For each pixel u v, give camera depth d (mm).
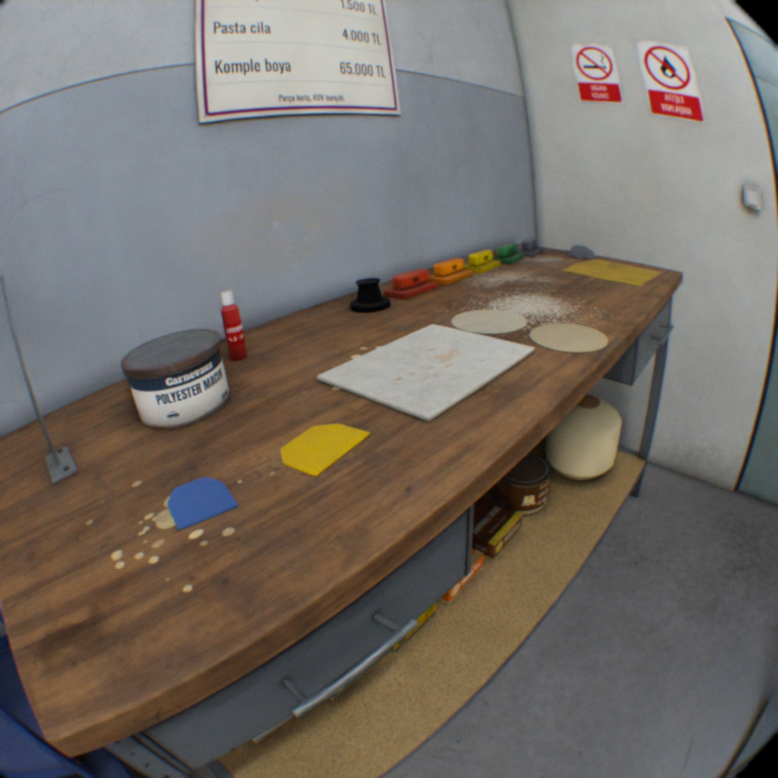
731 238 1186
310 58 909
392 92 1110
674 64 1001
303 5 830
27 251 637
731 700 654
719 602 1029
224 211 913
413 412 602
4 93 453
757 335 1227
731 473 1465
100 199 715
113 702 244
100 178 700
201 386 638
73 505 479
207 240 906
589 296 1024
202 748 341
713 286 1323
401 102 1153
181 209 844
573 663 1036
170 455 573
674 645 963
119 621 325
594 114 1393
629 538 1426
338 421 615
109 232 751
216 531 437
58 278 701
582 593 1263
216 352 664
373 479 496
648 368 1666
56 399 753
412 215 1301
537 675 1031
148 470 544
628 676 931
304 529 434
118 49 601
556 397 610
